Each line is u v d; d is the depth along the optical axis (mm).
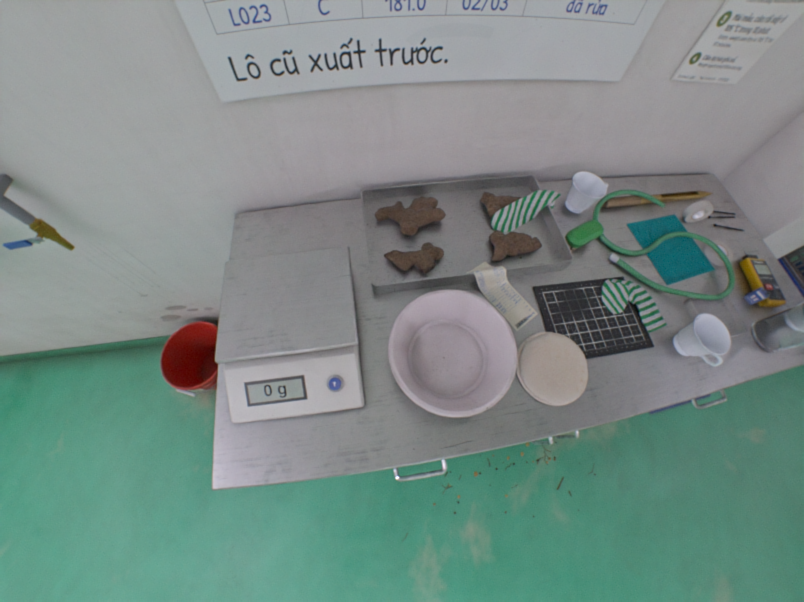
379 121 612
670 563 1075
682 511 1161
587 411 559
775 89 618
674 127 708
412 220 700
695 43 511
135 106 489
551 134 697
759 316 650
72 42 382
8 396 1321
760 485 1191
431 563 1103
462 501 1203
